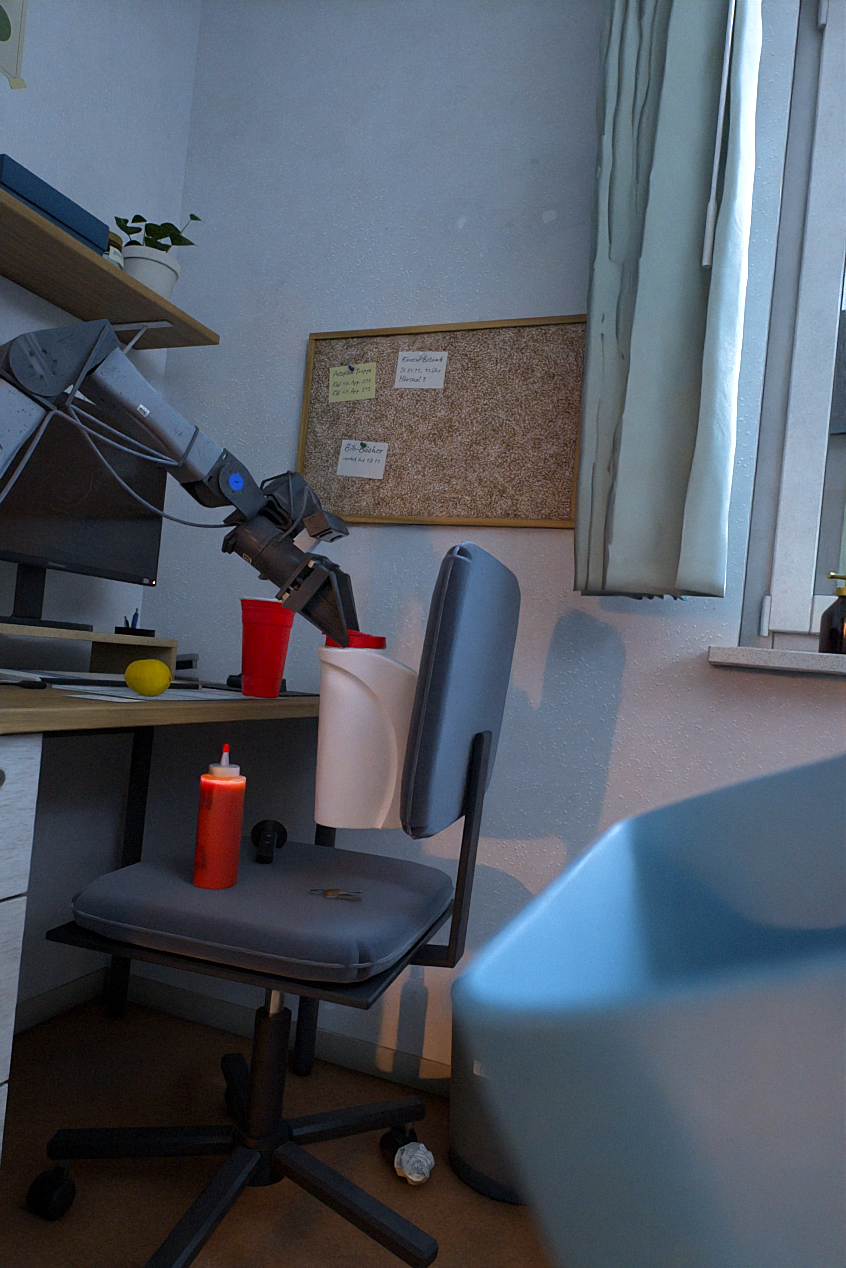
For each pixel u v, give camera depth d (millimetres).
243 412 1813
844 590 1345
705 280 1309
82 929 1053
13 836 872
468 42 1651
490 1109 1279
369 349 1691
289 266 1785
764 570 1556
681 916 228
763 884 232
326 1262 1117
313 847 1379
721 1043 72
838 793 227
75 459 1413
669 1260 76
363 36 1741
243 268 1829
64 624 1362
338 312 1736
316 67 1780
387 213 1702
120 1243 1116
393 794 1065
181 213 1899
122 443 1508
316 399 1733
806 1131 70
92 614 1758
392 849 1640
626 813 1476
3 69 1451
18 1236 1111
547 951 136
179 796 1834
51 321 1593
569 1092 80
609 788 1489
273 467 1779
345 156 1745
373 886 1173
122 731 1666
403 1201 1258
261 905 1040
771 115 1434
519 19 1613
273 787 1746
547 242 1573
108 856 1868
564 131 1570
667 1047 74
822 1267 70
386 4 1723
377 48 1727
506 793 1559
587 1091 78
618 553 1287
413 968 1613
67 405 868
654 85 1313
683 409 1298
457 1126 1333
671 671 1457
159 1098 1475
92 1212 1170
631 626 1486
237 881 1135
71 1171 1254
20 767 872
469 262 1631
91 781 1798
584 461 1338
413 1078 1596
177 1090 1507
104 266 1416
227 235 1849
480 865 1572
